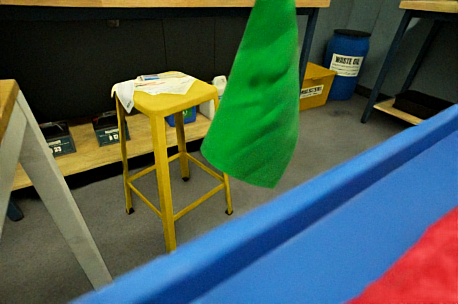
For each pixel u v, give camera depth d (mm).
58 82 1482
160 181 824
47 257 998
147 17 982
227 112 240
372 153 153
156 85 842
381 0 2241
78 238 545
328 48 2352
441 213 149
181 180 1412
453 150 208
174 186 1370
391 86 2368
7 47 1289
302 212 117
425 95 1991
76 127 1483
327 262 118
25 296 881
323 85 2208
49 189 452
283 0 195
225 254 95
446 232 117
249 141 250
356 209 147
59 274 946
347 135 1932
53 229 1104
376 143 1858
